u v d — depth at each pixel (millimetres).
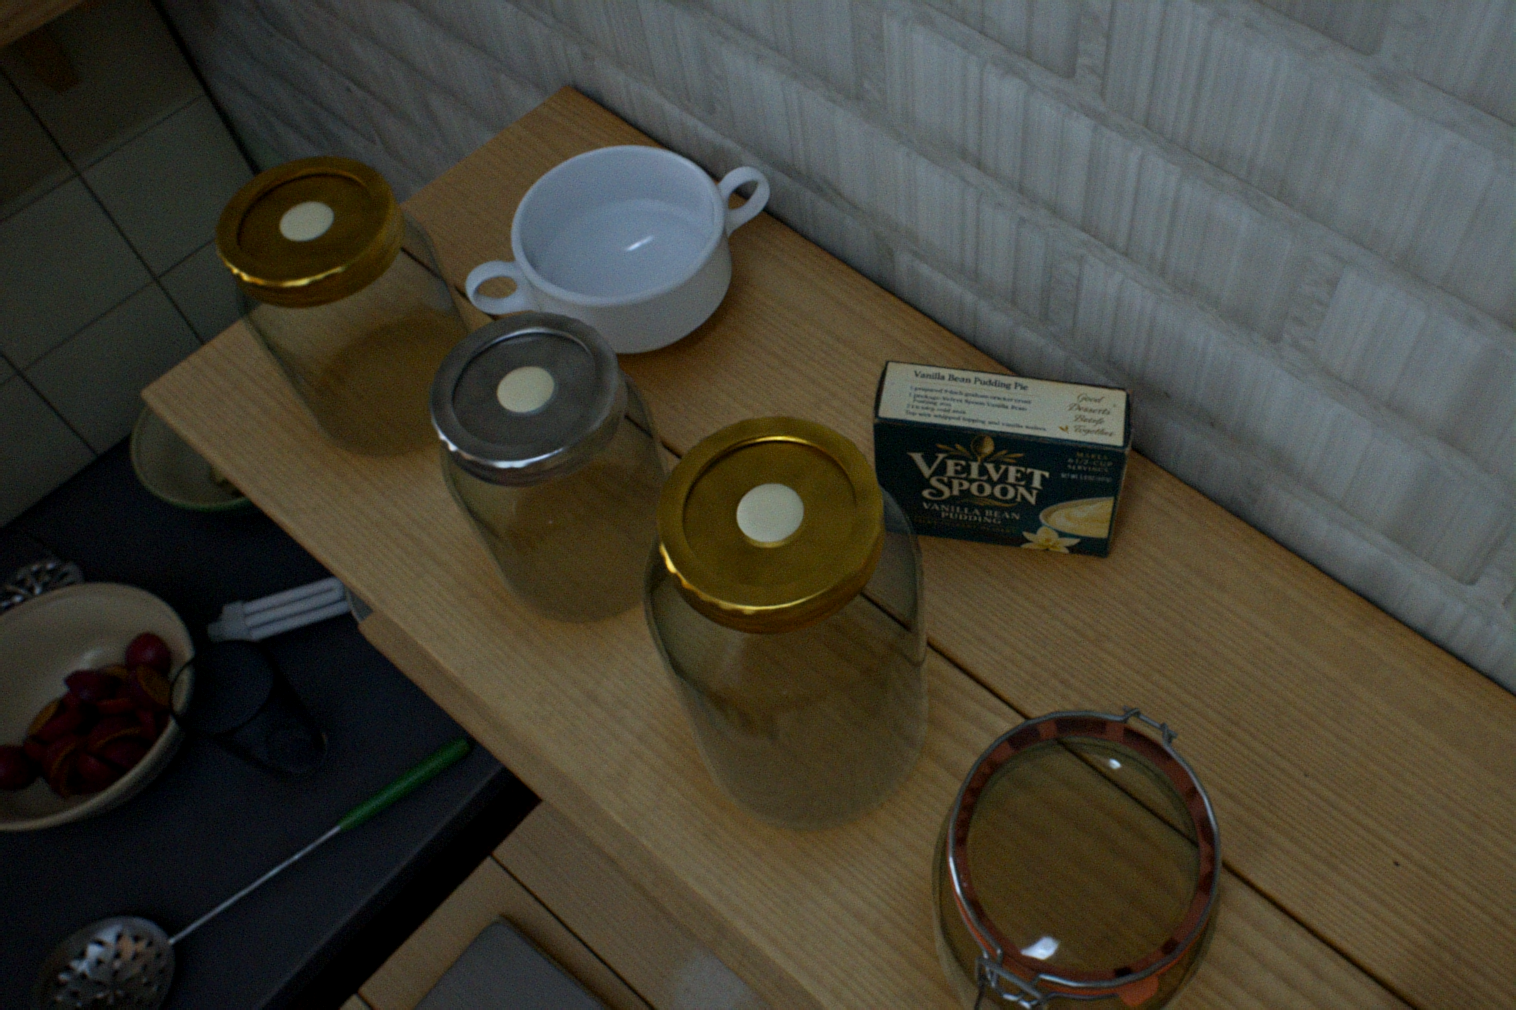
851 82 626
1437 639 619
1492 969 537
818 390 687
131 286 1389
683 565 431
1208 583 630
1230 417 610
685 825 564
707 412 679
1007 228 624
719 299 677
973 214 634
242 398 679
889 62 598
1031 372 694
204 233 1426
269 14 1084
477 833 1999
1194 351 594
